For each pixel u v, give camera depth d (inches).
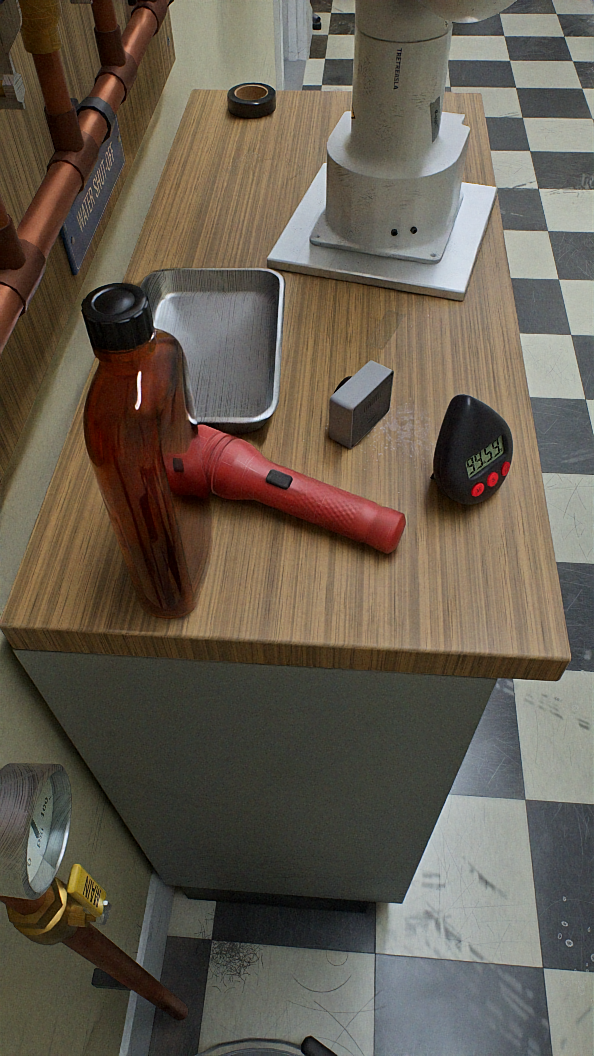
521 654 18.77
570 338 74.75
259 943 43.09
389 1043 40.11
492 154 97.16
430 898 44.33
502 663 19.03
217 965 42.47
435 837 46.40
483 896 44.34
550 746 49.73
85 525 21.50
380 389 22.54
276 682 20.87
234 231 30.50
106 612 19.74
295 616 19.55
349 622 19.41
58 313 22.55
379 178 26.19
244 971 42.26
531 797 47.75
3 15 12.55
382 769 25.43
